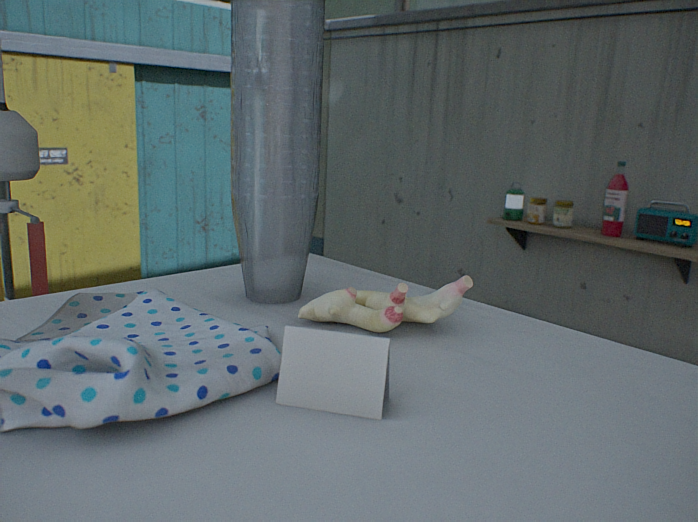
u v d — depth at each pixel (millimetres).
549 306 2782
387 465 357
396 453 370
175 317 552
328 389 419
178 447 366
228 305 637
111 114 3286
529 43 2689
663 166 2355
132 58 3291
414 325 601
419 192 3249
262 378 442
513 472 356
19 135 870
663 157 2351
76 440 369
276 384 457
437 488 337
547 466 364
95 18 3179
